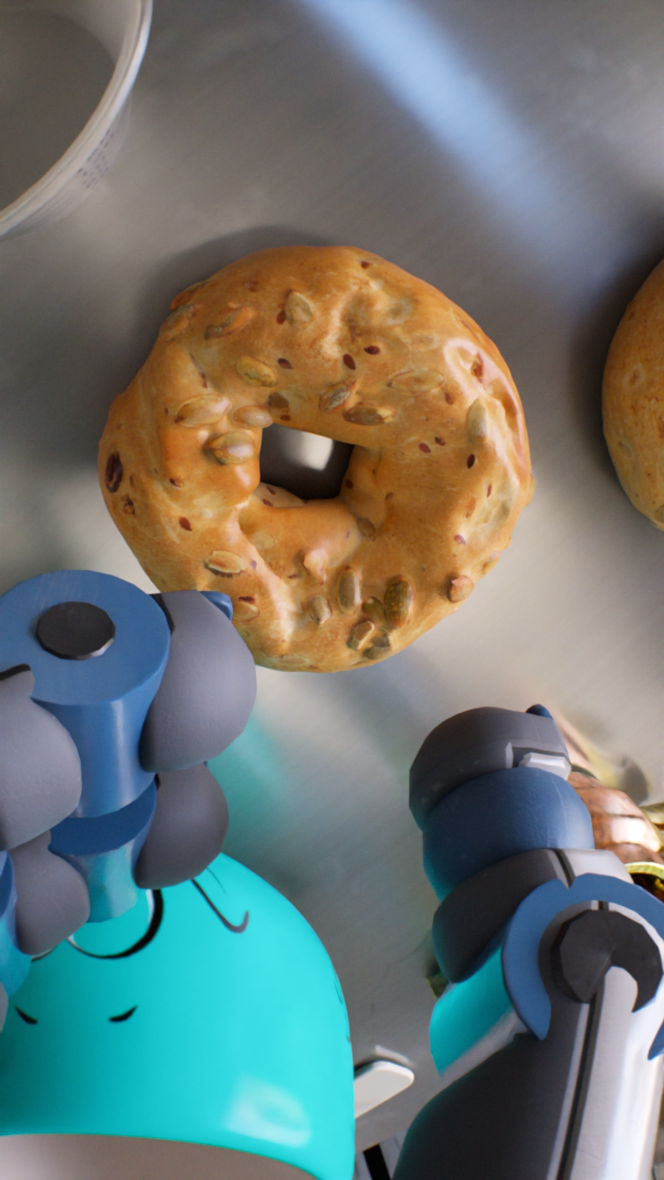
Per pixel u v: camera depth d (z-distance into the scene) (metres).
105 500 0.162
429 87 0.154
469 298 0.177
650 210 0.175
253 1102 0.127
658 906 0.088
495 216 0.170
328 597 0.170
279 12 0.141
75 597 0.090
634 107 0.163
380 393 0.155
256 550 0.165
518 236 0.173
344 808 0.228
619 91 0.161
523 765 0.106
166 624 0.090
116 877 0.104
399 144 0.159
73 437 0.171
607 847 0.204
